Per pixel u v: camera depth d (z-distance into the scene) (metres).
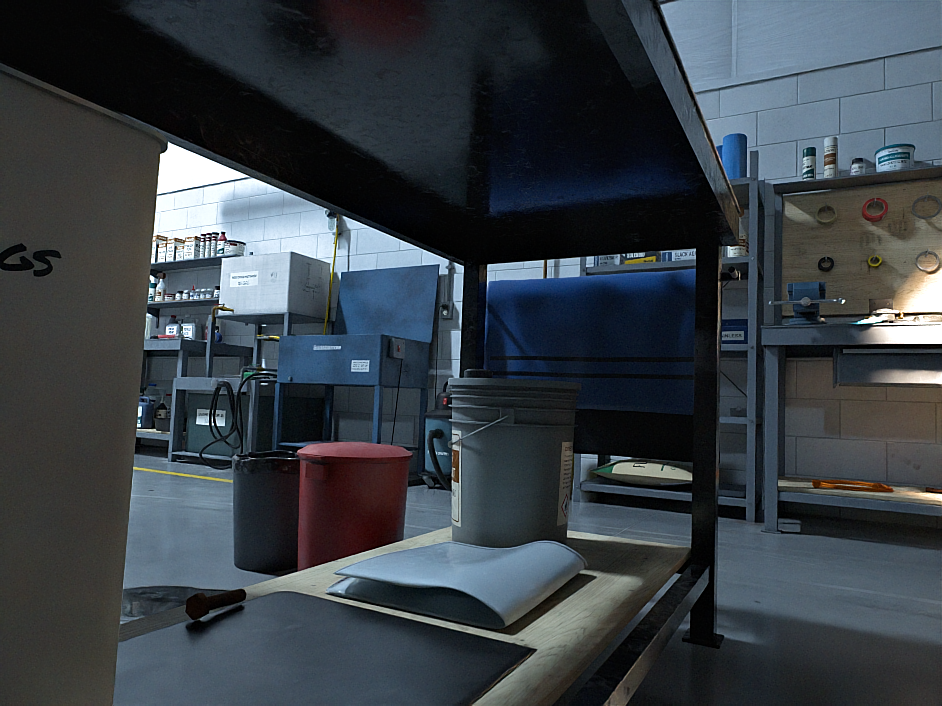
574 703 0.732
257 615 0.922
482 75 0.935
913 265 3.209
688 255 3.396
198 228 5.924
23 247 0.421
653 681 1.229
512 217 1.641
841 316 3.377
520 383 1.347
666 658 1.346
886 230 3.276
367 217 1.439
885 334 2.647
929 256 3.180
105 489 0.472
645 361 1.658
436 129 1.128
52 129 0.438
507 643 0.854
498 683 0.733
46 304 0.435
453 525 1.446
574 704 0.730
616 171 1.293
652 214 1.569
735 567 2.164
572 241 1.729
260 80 0.977
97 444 0.467
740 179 3.233
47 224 0.435
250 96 1.031
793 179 3.540
